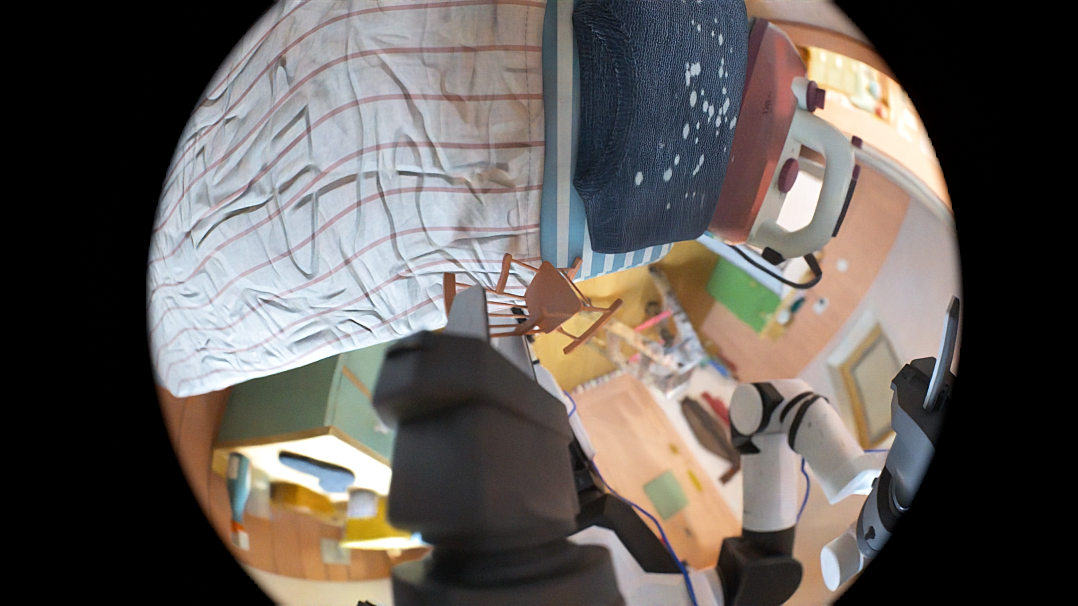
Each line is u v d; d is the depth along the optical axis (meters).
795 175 0.180
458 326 0.125
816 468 0.155
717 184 0.177
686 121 0.145
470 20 0.090
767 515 0.199
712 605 0.136
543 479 0.085
